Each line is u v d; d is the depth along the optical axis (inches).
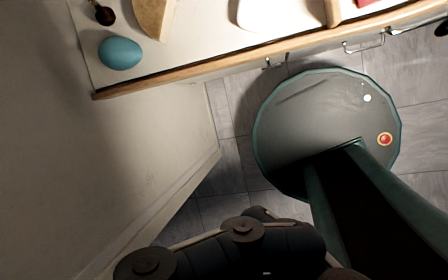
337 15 12.82
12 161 13.24
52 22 17.09
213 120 48.21
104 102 20.73
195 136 38.73
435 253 13.62
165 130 29.85
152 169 25.82
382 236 16.08
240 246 2.59
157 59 17.77
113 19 17.29
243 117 46.80
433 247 13.89
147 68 18.11
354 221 18.85
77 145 17.40
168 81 17.73
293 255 2.64
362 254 15.51
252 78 44.70
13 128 13.55
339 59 40.70
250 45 16.06
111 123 21.12
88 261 16.63
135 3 16.03
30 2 16.06
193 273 2.29
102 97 18.91
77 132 17.58
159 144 27.98
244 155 48.59
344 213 20.40
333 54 40.73
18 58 14.53
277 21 15.34
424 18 27.22
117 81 18.94
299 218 49.02
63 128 16.52
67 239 15.42
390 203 18.62
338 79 32.84
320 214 22.04
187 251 2.42
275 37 15.58
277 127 36.23
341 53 40.42
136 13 16.16
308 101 34.38
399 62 38.76
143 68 18.19
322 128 34.80
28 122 14.33
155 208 24.93
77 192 16.74
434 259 13.36
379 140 33.34
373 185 22.09
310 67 42.03
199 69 16.58
